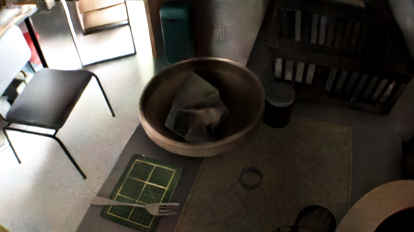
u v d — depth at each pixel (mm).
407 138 843
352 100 958
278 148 751
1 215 1678
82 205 1744
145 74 2516
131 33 2544
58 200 1766
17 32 1690
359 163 708
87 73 1845
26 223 1651
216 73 805
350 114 924
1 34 1597
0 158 1992
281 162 724
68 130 2148
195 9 2079
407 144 784
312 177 690
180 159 748
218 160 737
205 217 641
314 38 1209
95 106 2298
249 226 622
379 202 312
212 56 2332
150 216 647
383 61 1040
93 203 667
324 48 1115
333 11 1010
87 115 2239
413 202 305
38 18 3412
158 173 720
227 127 789
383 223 404
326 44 1102
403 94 975
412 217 369
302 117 815
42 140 2094
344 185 669
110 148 2025
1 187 1824
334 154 729
